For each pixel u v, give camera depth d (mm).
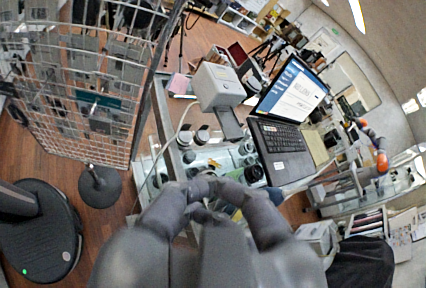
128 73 272
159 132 355
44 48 150
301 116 616
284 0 3356
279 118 561
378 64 2315
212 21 3437
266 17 3914
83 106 224
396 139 2423
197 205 187
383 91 2553
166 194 106
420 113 1247
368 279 373
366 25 1546
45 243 409
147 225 69
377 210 889
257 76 1868
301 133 713
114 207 911
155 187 866
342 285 440
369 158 3145
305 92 490
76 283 525
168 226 78
